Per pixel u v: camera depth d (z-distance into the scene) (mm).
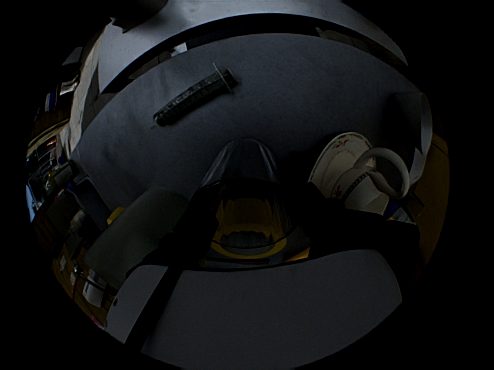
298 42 75
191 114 134
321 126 129
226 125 139
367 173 88
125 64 147
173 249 57
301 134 137
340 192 115
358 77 81
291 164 159
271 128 138
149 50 142
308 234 62
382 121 103
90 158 174
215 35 410
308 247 274
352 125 120
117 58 126
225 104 127
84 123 881
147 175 184
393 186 160
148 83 109
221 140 149
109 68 138
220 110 130
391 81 55
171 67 100
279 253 290
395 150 120
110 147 159
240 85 114
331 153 134
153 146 157
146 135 148
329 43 64
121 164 176
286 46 82
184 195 199
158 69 100
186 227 74
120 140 152
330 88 102
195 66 102
